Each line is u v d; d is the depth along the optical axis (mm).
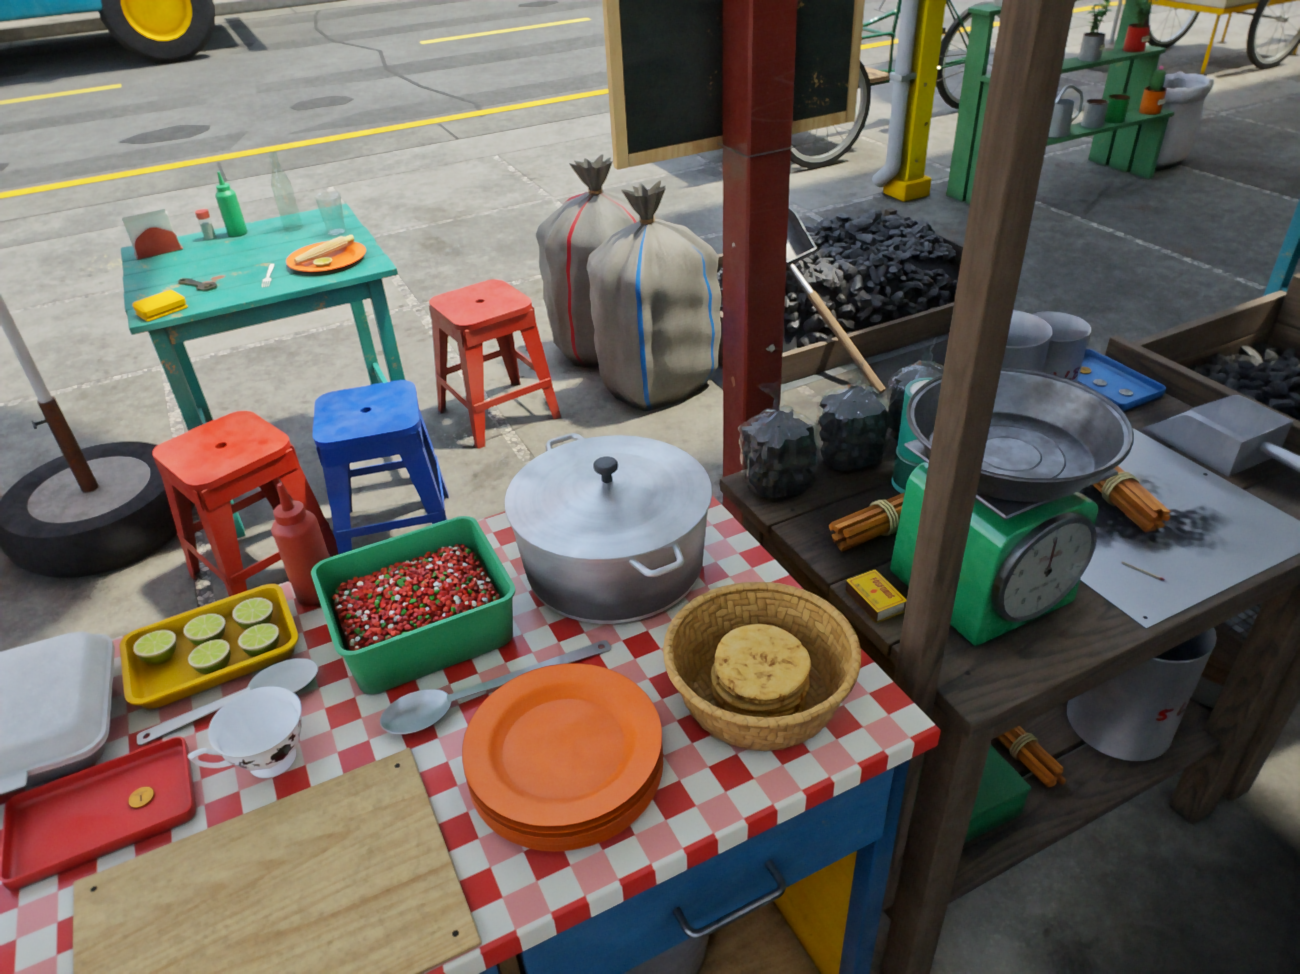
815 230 3849
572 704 1078
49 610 2624
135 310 2406
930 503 1021
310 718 1141
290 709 1094
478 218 5018
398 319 4048
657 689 1151
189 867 978
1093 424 1219
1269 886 1801
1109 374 1819
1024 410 1288
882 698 1123
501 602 1162
